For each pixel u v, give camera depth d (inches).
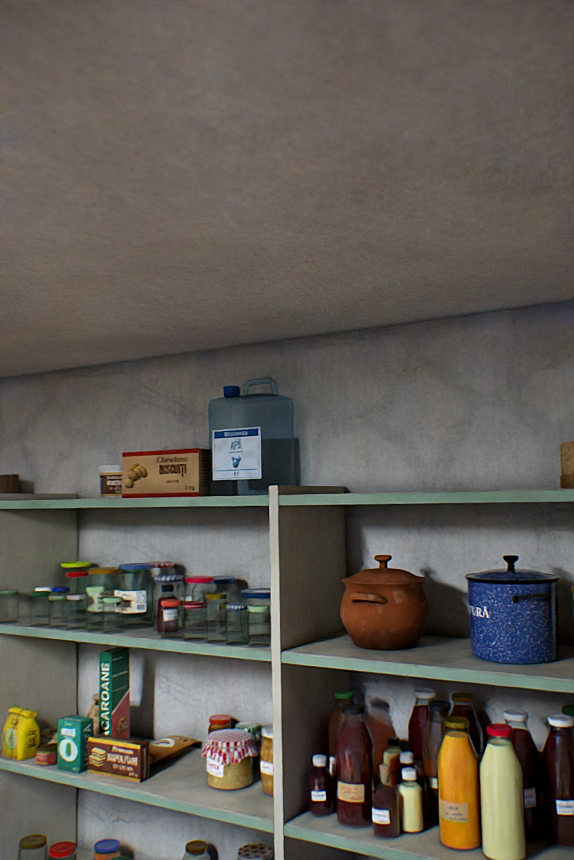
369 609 62.00
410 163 37.95
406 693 70.59
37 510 86.88
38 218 44.42
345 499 60.82
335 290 60.78
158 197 41.66
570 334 65.28
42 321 69.43
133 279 56.86
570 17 26.56
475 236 48.73
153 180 39.45
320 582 69.34
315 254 51.78
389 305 65.78
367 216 44.98
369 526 73.43
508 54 28.72
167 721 83.85
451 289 61.05
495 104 32.37
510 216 45.35
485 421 68.36
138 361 89.35
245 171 38.56
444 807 57.21
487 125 34.19
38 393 97.17
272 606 63.45
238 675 79.66
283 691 62.89
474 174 39.37
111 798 87.24
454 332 70.42
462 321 70.17
